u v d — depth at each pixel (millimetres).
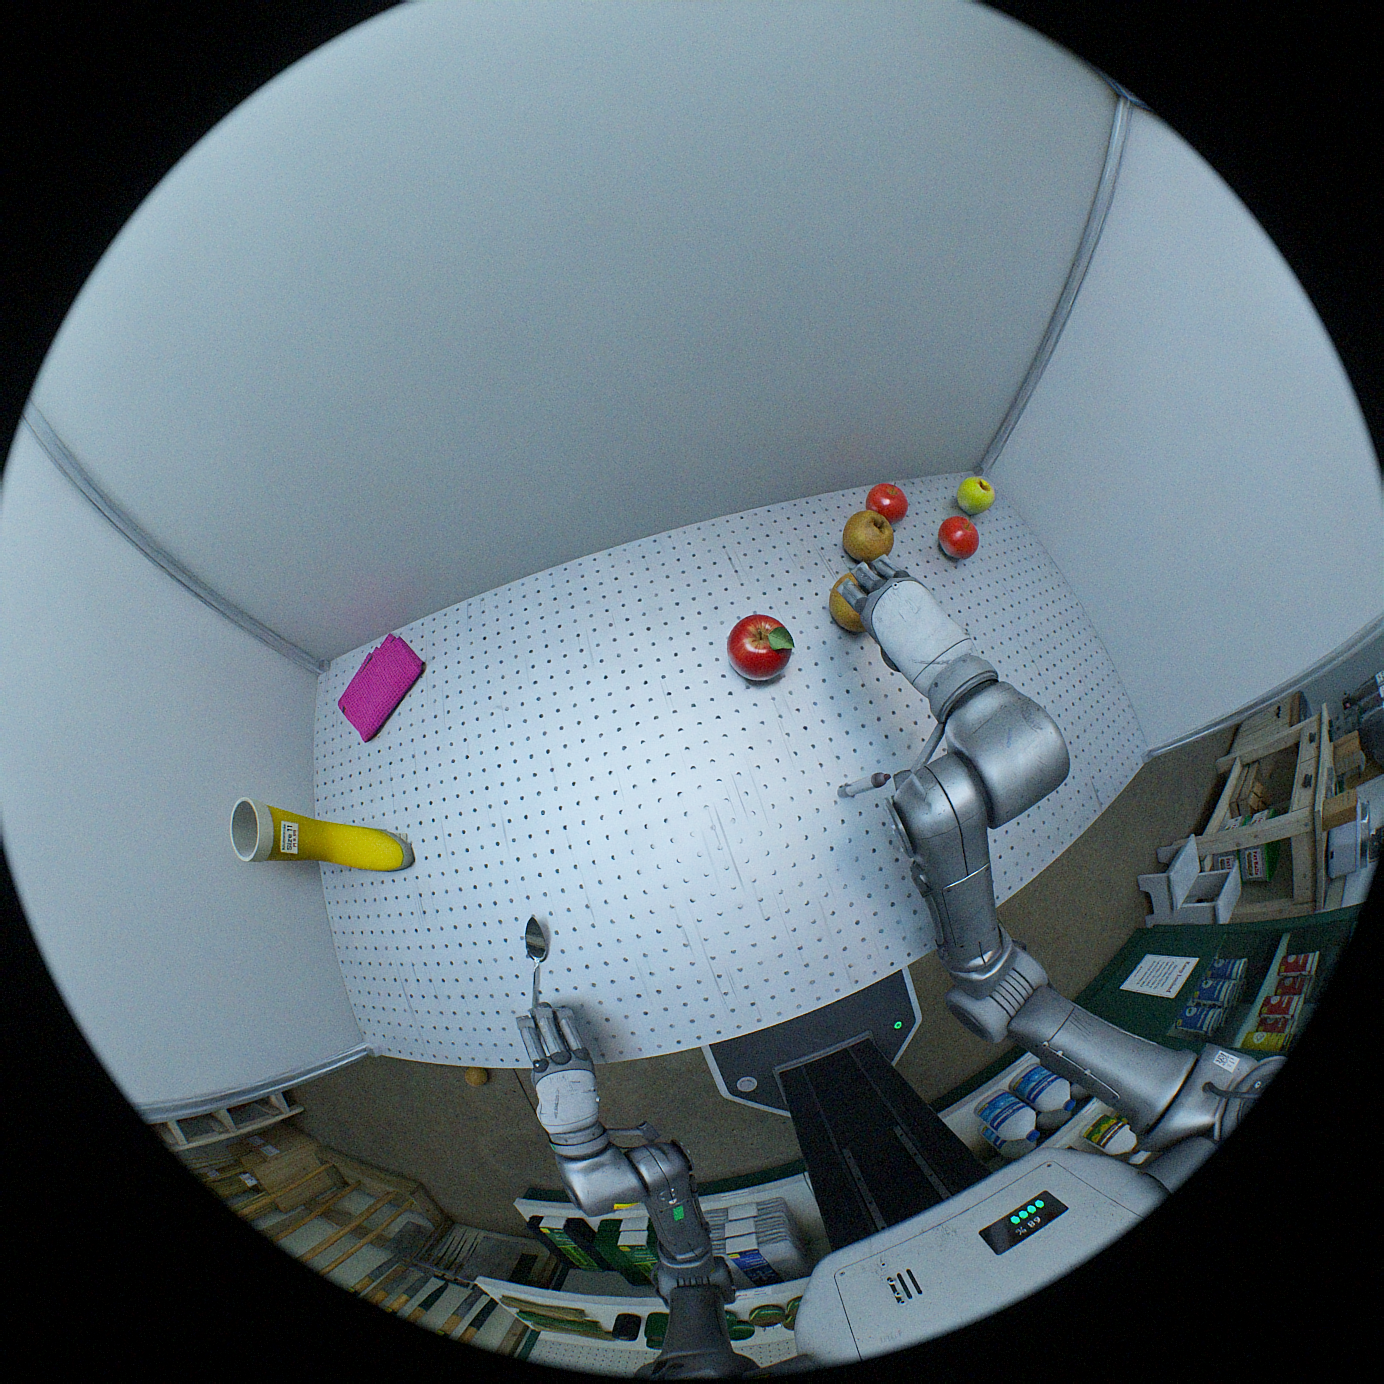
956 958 262
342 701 509
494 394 336
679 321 329
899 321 361
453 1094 687
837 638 541
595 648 552
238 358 136
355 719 498
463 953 384
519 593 599
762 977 371
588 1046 336
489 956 384
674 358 370
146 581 178
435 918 402
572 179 163
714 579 589
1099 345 282
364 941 376
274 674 444
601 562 613
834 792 458
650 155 156
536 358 319
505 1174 521
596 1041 339
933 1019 782
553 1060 249
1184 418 199
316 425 255
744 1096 577
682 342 353
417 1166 448
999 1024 220
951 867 228
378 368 247
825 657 530
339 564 421
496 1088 725
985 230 216
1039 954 803
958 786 220
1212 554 232
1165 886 653
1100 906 816
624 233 226
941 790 225
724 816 455
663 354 361
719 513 631
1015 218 184
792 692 514
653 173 174
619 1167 181
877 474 642
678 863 434
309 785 466
